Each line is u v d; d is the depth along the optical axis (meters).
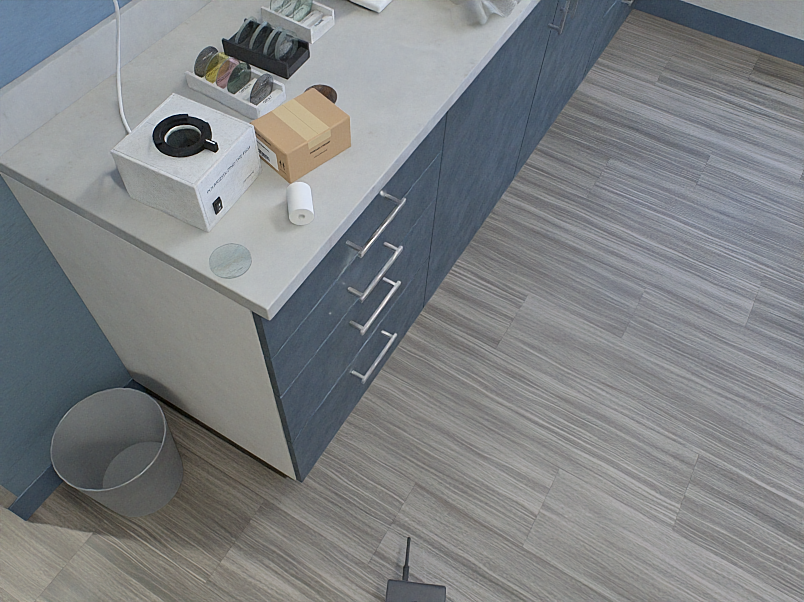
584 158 2.522
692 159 2.540
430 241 1.730
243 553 1.692
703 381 2.016
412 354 2.026
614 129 2.617
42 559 1.669
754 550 1.749
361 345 1.609
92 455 1.717
